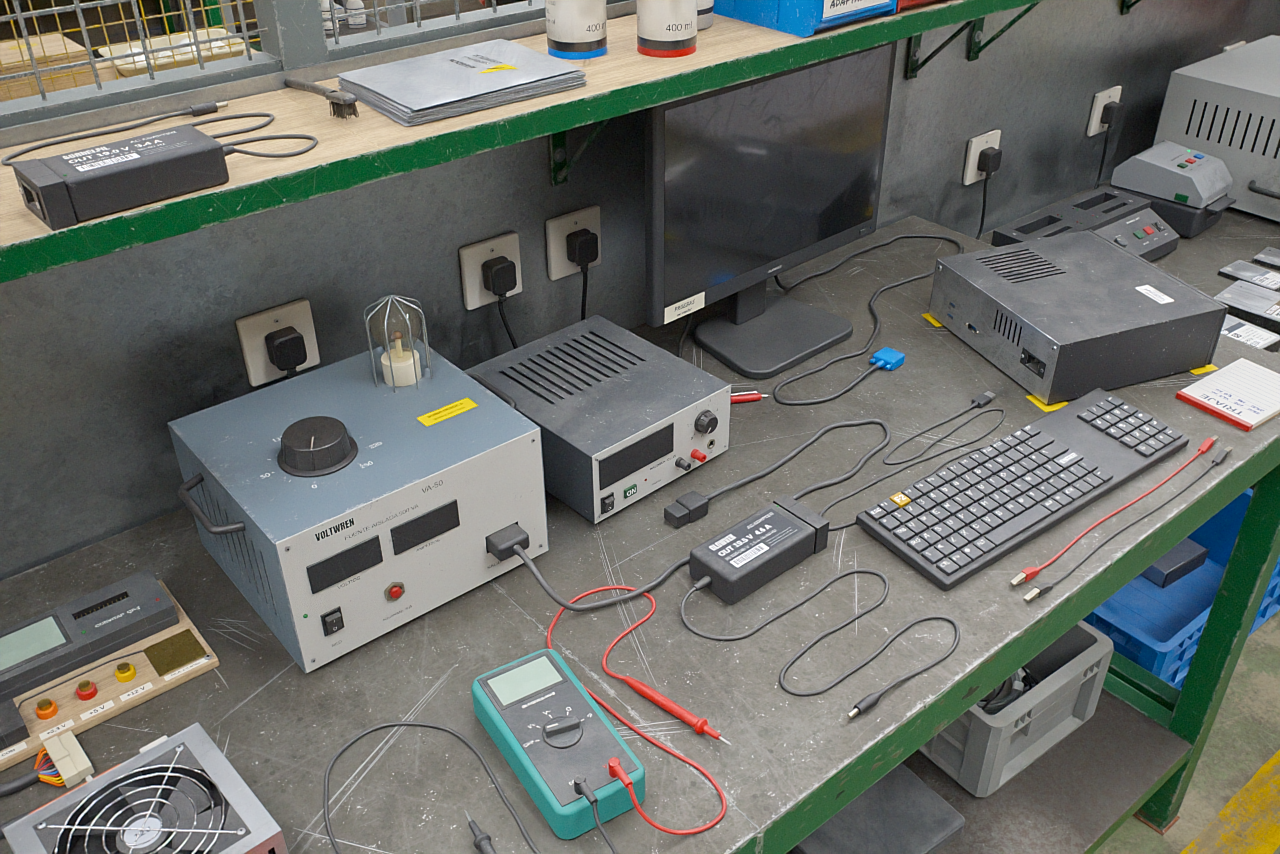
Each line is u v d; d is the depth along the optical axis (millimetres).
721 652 1098
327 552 1020
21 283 1085
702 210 1406
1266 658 2329
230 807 849
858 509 1284
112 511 1247
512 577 1191
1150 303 1499
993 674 1123
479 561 1153
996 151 2010
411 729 1020
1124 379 1487
